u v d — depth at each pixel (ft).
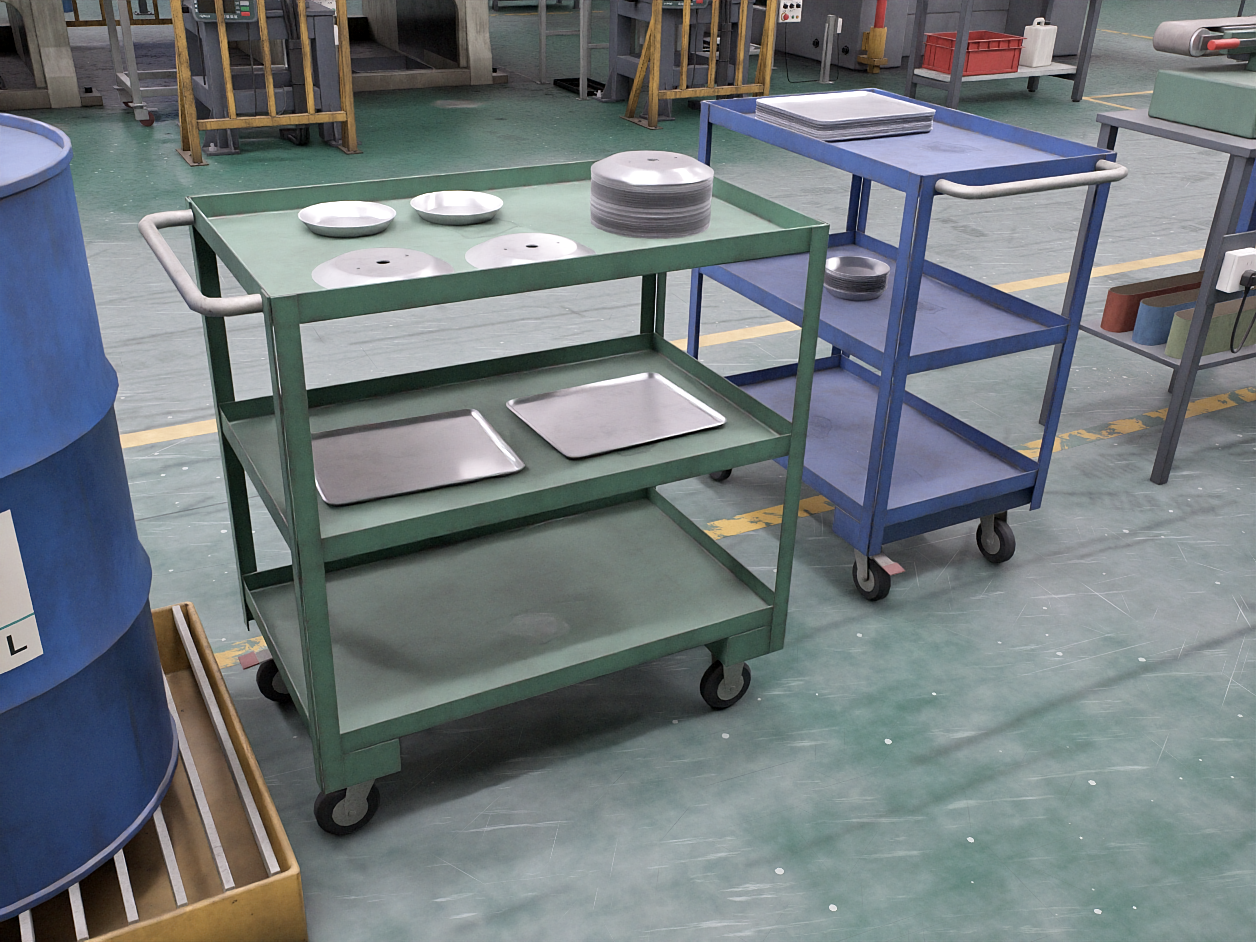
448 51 25.616
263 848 5.335
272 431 6.283
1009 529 8.474
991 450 8.728
